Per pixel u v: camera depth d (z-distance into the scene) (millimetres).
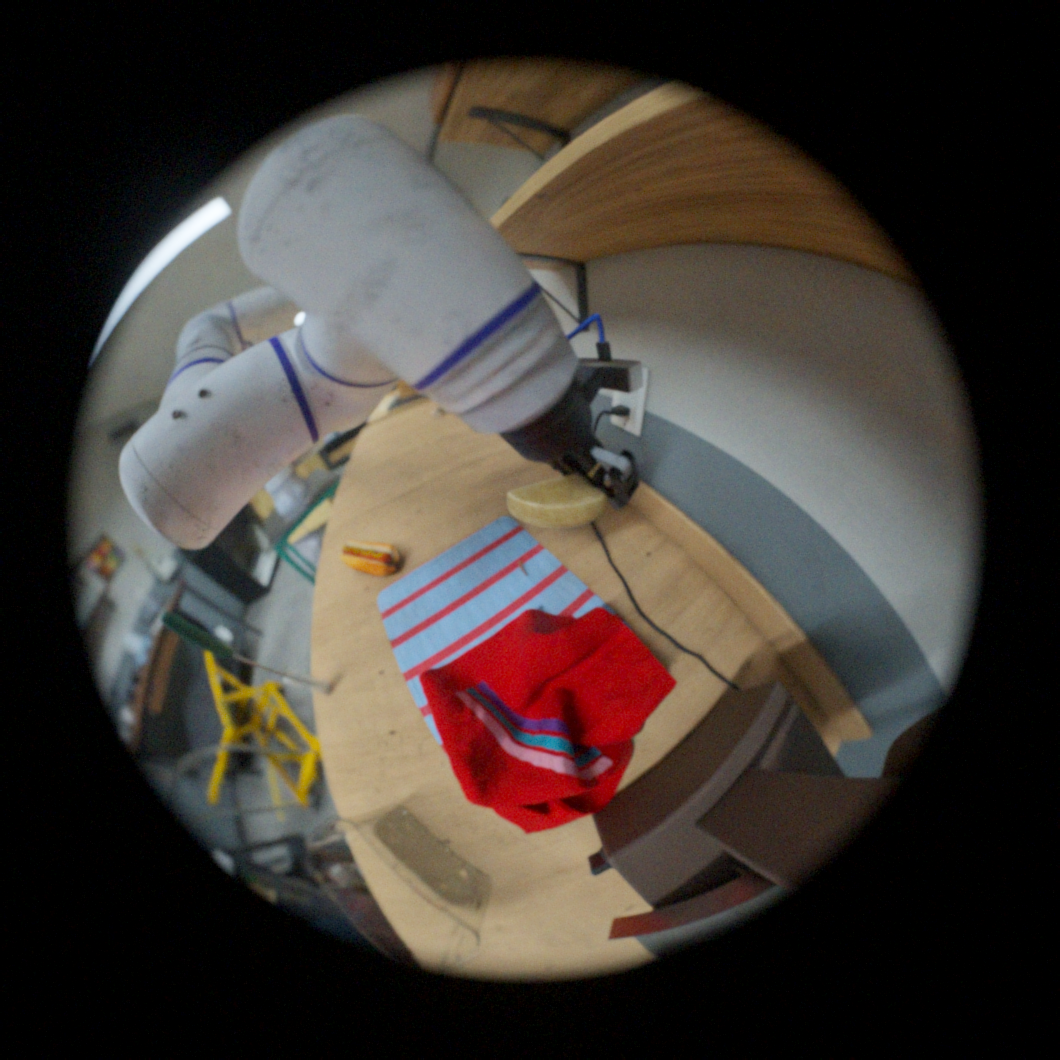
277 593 1249
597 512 230
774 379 113
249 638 873
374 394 132
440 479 557
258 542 1349
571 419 141
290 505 590
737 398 166
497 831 90
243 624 762
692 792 59
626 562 338
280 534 509
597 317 130
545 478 510
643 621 267
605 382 166
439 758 159
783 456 139
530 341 85
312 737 523
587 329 311
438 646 268
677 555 331
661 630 248
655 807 66
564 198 61
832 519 95
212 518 51
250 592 1083
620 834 53
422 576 353
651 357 245
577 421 145
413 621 296
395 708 203
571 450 160
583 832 83
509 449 624
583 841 73
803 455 115
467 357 81
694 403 225
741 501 215
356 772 121
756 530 202
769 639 183
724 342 142
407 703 210
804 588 137
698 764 85
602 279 218
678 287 142
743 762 56
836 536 91
